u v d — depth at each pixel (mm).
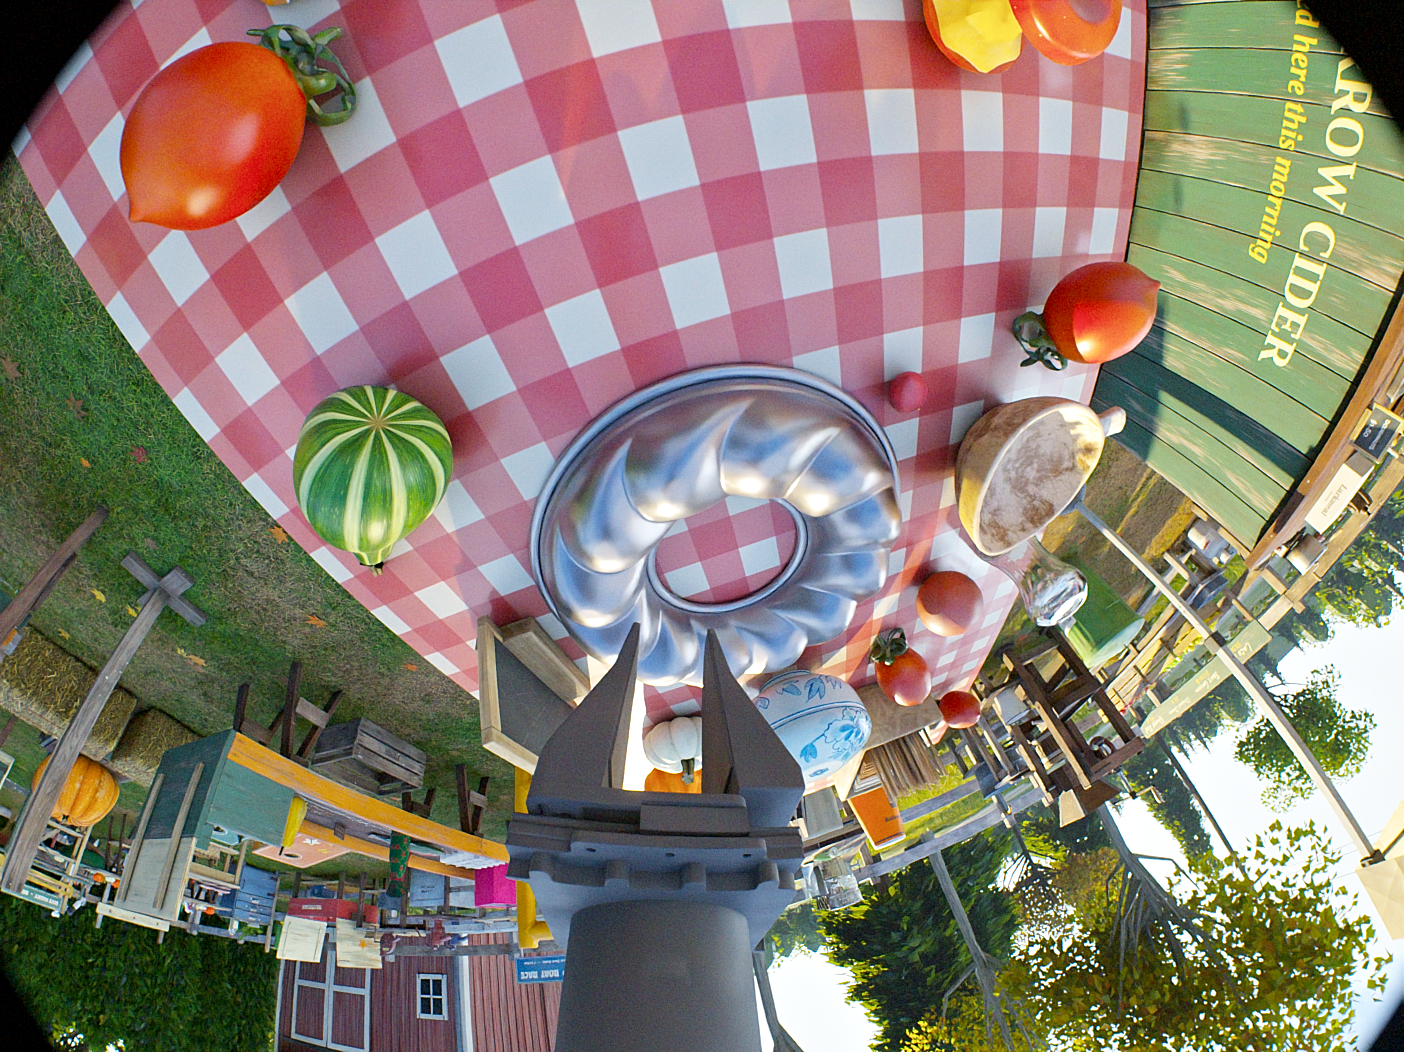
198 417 139
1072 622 2104
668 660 301
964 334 215
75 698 924
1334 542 1696
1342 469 606
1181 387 962
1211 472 947
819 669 444
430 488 164
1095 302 160
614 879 92
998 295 200
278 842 977
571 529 213
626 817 110
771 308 189
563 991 85
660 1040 68
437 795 2528
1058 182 153
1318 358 493
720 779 132
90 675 1032
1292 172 344
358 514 140
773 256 172
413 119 100
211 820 781
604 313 175
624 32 97
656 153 133
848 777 546
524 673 299
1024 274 192
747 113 127
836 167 146
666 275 169
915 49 109
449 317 157
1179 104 502
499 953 3976
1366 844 354
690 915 97
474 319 161
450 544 238
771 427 195
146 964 3022
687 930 93
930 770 467
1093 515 1366
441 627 282
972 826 3940
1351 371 417
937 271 187
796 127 133
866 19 100
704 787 158
